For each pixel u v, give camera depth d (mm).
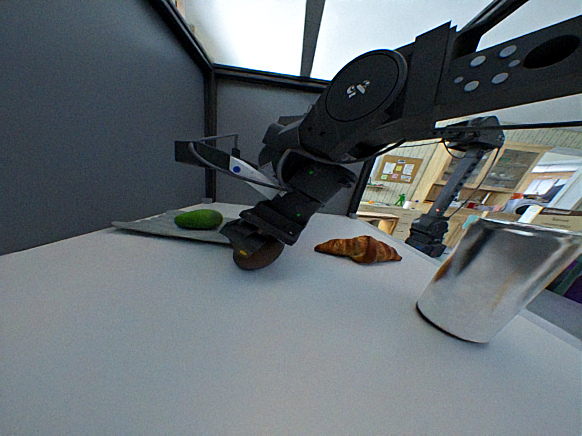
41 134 207
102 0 242
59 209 237
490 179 2404
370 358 125
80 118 241
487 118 415
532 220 827
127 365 103
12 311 129
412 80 102
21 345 108
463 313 141
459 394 108
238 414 88
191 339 124
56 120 218
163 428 80
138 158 343
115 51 269
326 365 116
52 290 153
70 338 115
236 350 119
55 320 126
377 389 106
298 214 182
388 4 947
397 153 2295
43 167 214
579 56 78
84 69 236
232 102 555
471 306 137
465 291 139
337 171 159
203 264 224
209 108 542
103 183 287
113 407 85
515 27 992
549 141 2210
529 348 150
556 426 98
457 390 110
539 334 168
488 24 281
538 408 106
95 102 255
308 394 99
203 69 492
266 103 557
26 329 117
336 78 119
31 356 102
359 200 663
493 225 128
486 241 129
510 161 2305
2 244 193
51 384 91
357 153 177
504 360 135
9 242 198
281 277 215
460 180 520
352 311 170
